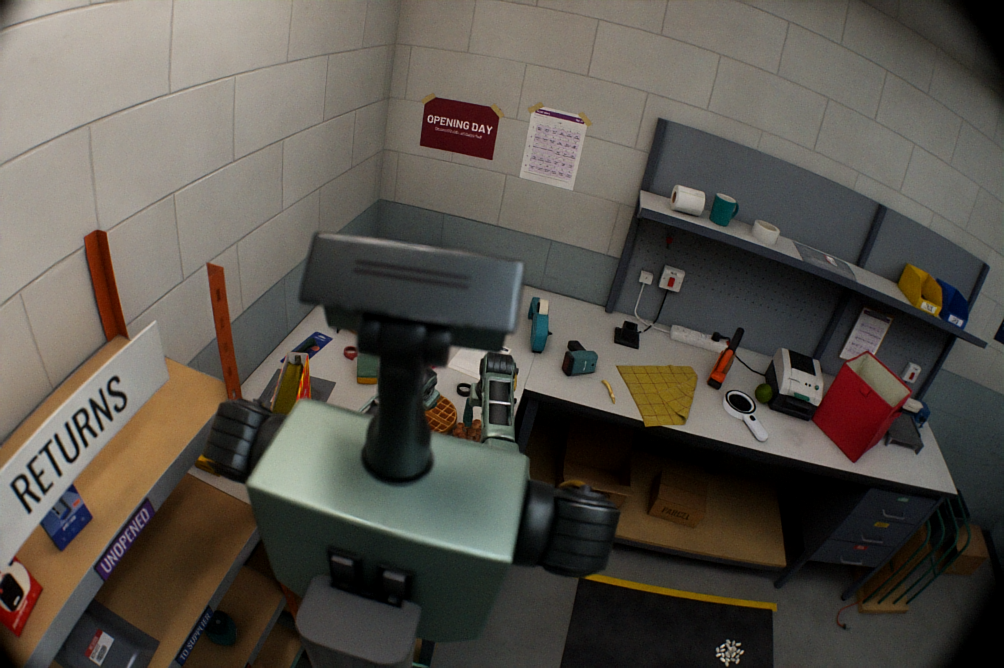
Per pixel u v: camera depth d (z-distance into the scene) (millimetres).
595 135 1860
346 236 458
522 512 597
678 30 1567
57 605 440
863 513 1665
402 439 516
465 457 598
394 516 515
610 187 1949
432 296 450
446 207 2167
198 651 1042
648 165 1823
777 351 1886
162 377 644
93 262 795
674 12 1535
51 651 400
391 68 1892
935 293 1556
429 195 2158
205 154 1062
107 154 762
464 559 500
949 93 1273
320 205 1719
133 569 856
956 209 1494
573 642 1829
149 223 948
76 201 720
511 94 1857
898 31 1248
